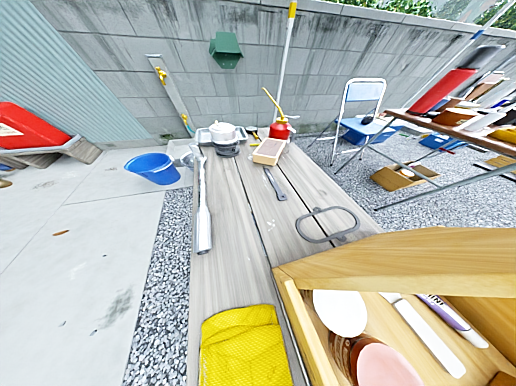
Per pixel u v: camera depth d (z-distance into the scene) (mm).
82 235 755
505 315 145
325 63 1143
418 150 1636
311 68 1151
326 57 1105
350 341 134
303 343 116
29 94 890
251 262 220
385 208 886
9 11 630
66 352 467
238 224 268
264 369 142
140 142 1390
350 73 1269
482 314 160
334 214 294
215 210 289
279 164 419
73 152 1087
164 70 889
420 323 166
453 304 183
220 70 1016
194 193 321
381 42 1102
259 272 211
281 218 281
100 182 1050
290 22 774
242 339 156
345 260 139
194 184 343
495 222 926
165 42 828
